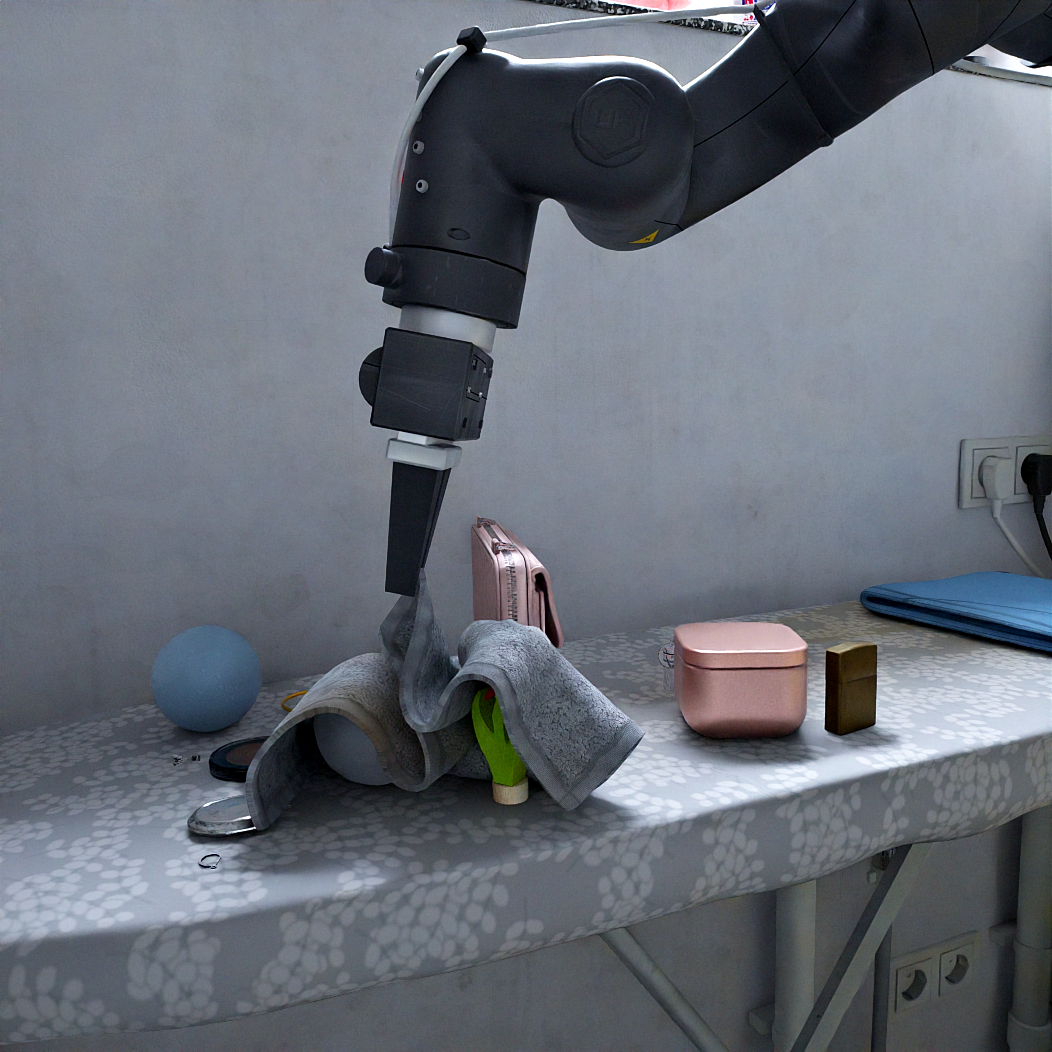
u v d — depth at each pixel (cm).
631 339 88.8
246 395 75.1
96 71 68.2
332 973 43.0
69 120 67.9
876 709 65.3
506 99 46.2
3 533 69.3
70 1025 40.4
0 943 39.5
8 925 40.3
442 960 44.7
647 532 92.1
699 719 59.1
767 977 105.5
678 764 56.4
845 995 80.4
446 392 47.2
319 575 79.3
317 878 43.7
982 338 107.5
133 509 72.7
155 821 50.3
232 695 61.5
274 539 77.4
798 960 98.7
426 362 47.1
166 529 73.9
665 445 91.8
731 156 54.6
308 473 77.9
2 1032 39.9
